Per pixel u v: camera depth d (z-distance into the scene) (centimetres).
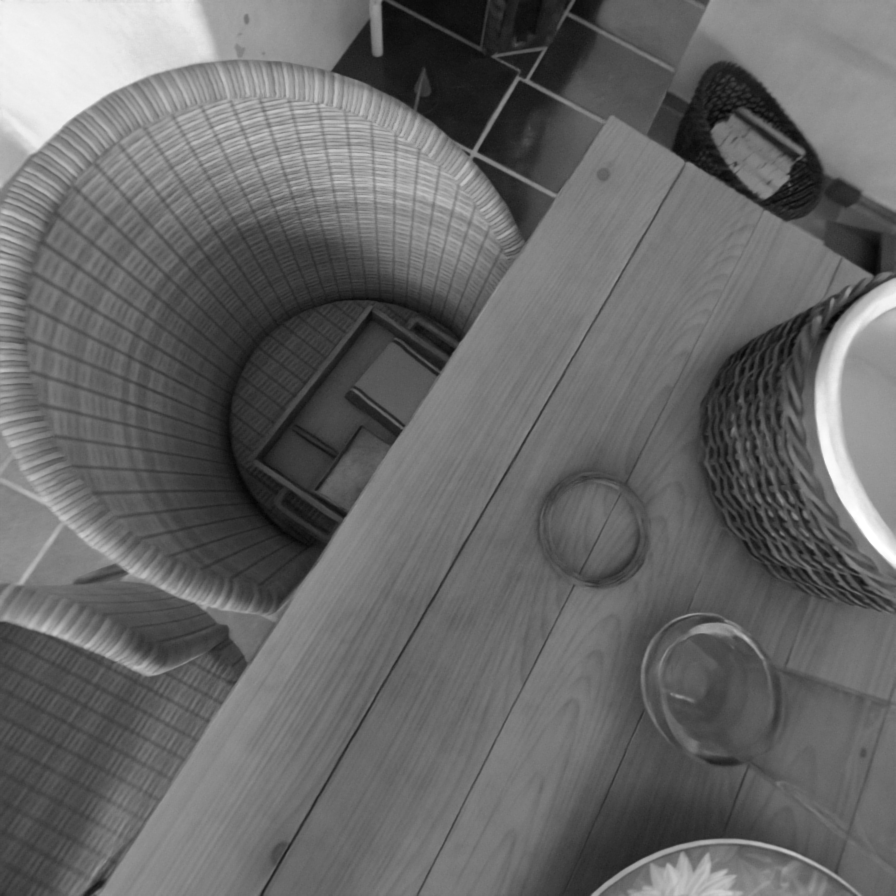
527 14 89.1
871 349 44.6
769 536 38.5
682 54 100.0
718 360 46.9
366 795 35.6
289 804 34.9
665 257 48.7
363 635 37.9
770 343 41.8
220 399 70.2
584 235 48.1
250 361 74.6
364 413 74.2
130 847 33.4
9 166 120.1
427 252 66.7
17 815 59.7
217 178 50.0
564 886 36.0
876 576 31.6
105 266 45.4
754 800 38.8
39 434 37.9
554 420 43.6
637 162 50.7
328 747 36.0
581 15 98.8
